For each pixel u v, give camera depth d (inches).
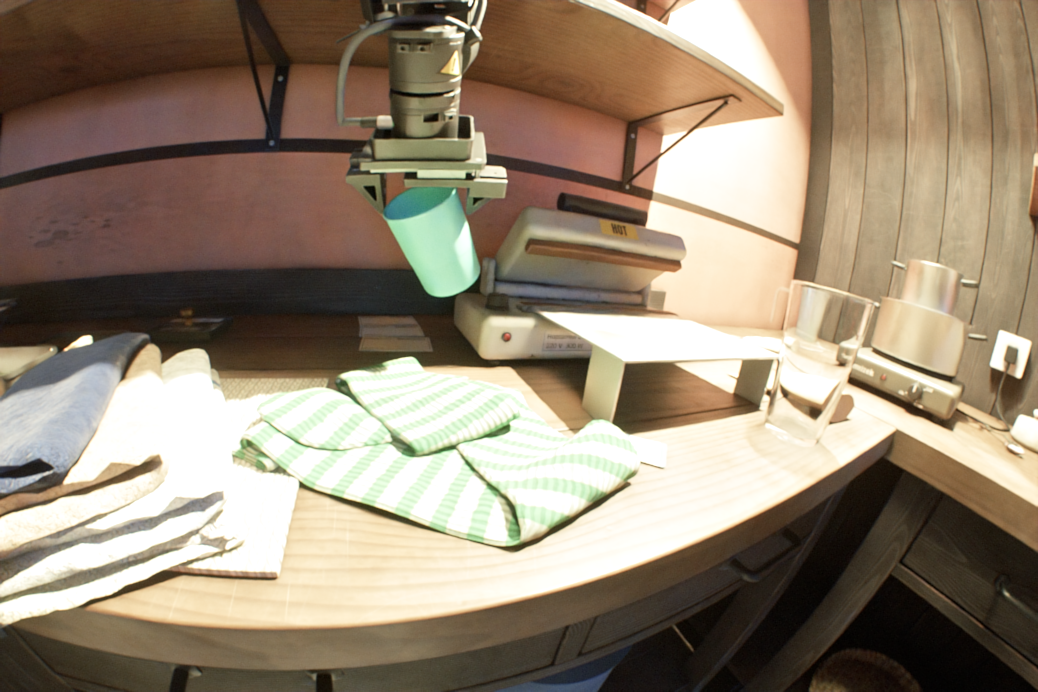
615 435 9.21
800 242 37.31
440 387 11.62
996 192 14.32
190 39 10.87
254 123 17.34
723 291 34.94
